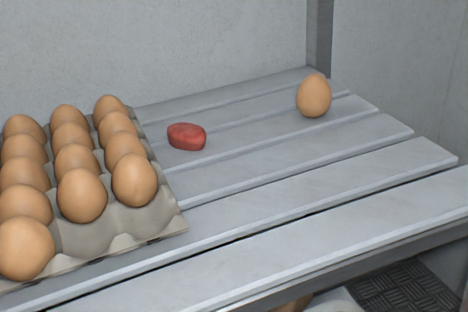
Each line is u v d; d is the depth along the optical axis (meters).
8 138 0.462
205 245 0.394
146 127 0.578
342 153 0.490
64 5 0.553
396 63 0.786
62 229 0.385
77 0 0.555
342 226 0.392
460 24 0.796
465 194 0.414
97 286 0.372
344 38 0.722
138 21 0.592
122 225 0.394
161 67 0.633
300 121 0.554
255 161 0.489
